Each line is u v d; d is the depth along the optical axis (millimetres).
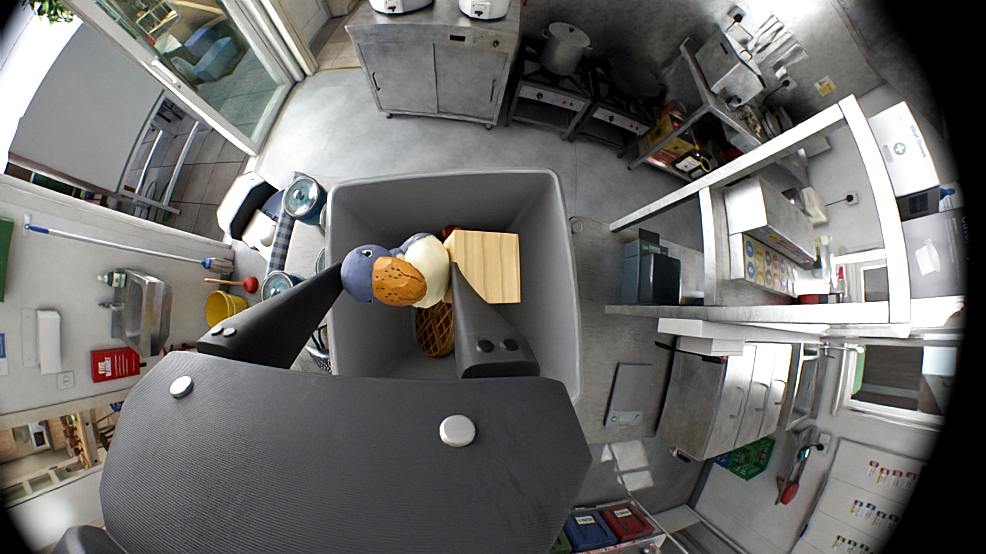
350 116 1701
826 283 307
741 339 306
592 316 640
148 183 1615
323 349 583
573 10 985
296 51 1453
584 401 609
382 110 1572
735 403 399
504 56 1026
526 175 301
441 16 861
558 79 1222
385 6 798
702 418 432
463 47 1008
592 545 893
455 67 1154
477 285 137
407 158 1656
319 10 1694
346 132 1680
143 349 610
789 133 140
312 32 1779
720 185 298
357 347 322
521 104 1743
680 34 825
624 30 990
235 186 1265
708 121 1352
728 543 630
